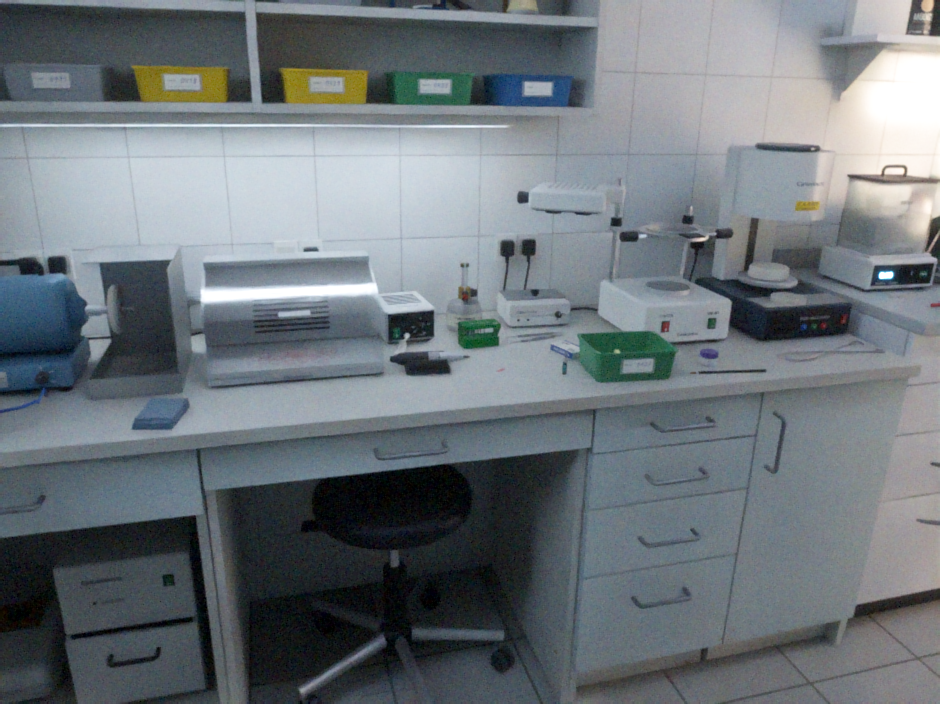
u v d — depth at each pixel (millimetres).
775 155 1692
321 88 1471
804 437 1623
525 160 1843
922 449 1793
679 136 1932
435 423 1342
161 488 1268
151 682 1515
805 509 1696
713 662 1855
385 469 1371
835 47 1968
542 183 1737
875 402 1646
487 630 1799
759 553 1703
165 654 1502
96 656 1462
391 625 1740
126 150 1598
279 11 1397
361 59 1653
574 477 1531
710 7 1841
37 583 1864
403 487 1629
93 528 1526
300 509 1994
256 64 1413
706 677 1806
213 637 1414
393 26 1648
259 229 1727
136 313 1547
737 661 1859
